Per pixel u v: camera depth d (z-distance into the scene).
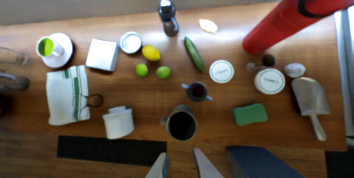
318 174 1.027
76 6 0.439
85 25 0.507
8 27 0.561
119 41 0.481
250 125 0.396
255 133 0.392
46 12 0.473
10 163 1.439
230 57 0.420
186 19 0.451
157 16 0.467
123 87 0.464
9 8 0.451
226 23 0.430
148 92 0.449
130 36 0.463
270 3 0.415
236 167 0.903
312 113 0.353
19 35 0.549
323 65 0.381
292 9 0.220
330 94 0.372
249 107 0.374
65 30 0.518
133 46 0.462
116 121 0.359
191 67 0.435
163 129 0.432
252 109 0.371
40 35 0.534
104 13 0.478
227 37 0.426
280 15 0.248
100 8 0.449
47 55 0.451
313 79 0.381
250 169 0.786
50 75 0.497
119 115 0.363
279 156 1.075
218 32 0.431
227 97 0.411
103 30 0.494
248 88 0.405
